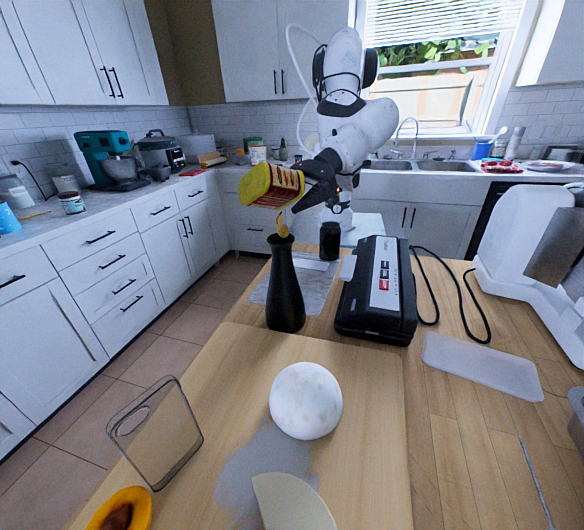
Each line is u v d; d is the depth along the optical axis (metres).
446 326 0.578
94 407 1.420
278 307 0.539
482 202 1.810
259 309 0.654
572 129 1.935
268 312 0.562
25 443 1.280
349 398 0.412
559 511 0.314
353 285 0.611
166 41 2.384
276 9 1.840
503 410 0.417
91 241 1.324
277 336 0.531
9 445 1.148
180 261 2.048
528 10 1.707
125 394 1.479
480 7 1.784
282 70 1.980
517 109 1.966
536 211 0.542
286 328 0.560
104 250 1.436
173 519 0.297
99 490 0.323
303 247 0.930
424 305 0.640
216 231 2.459
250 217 2.456
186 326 1.934
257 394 0.424
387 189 1.957
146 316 1.788
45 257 1.179
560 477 0.342
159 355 1.710
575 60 1.555
